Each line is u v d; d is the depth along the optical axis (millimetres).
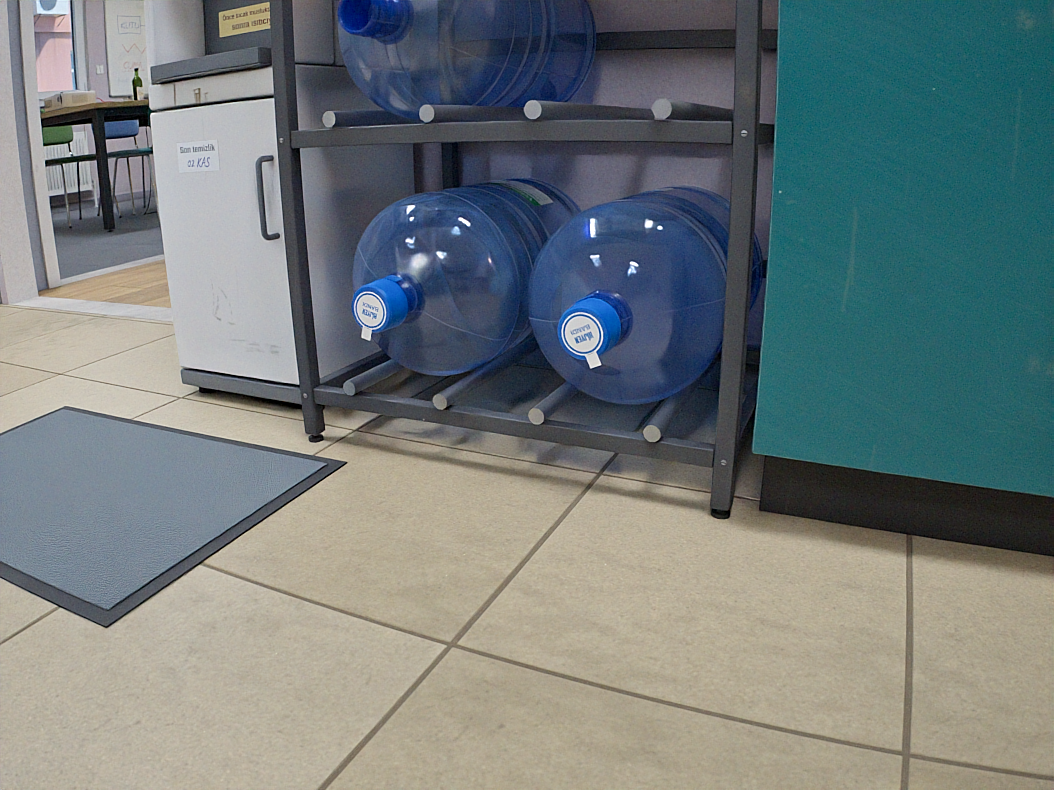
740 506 951
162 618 729
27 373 1534
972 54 625
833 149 709
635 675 658
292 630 720
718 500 912
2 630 689
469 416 1026
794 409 809
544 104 853
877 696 612
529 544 874
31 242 2410
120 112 4047
